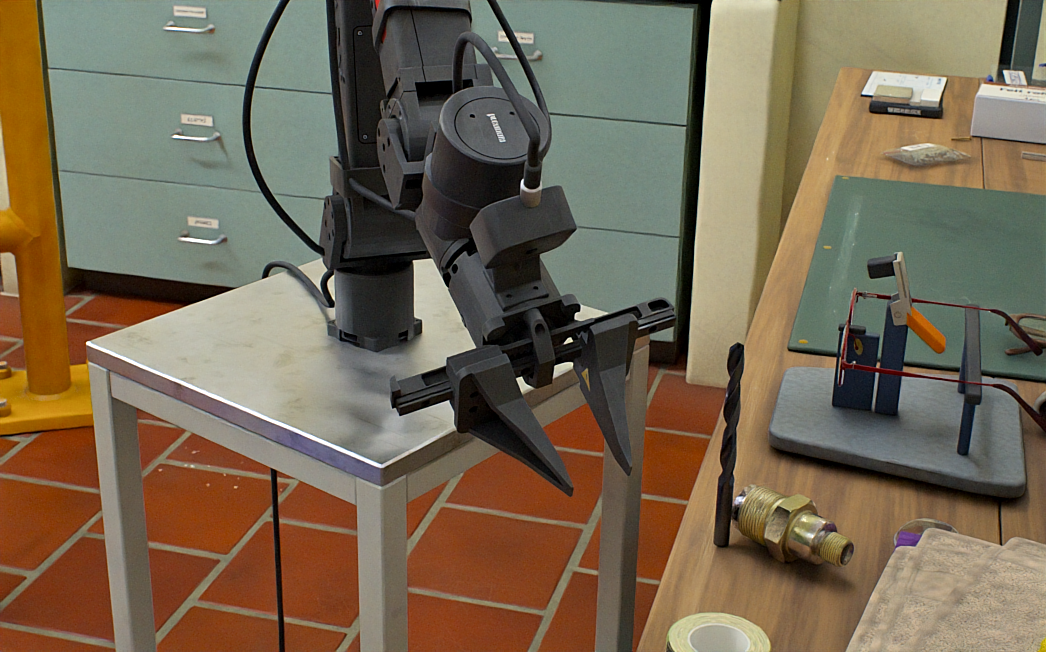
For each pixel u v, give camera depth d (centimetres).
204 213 322.6
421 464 98.9
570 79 290.5
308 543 242.7
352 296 111.8
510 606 227.4
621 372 81.8
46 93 326.4
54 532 244.0
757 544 90.7
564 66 289.9
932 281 132.6
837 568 88.4
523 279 82.8
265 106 309.6
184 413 107.7
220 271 326.8
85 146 324.3
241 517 249.9
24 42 258.2
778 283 132.6
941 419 103.7
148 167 322.1
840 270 134.7
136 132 319.8
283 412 102.5
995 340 120.3
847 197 155.3
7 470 263.2
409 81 90.0
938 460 97.9
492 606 227.1
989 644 76.0
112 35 312.9
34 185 267.6
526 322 81.9
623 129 291.3
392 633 101.1
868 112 191.2
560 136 295.2
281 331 115.7
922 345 119.0
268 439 102.5
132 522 118.1
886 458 98.1
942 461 97.8
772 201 307.3
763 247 299.8
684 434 283.3
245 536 244.6
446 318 119.0
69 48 316.7
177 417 108.4
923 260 137.7
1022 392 112.3
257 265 323.8
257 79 307.9
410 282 113.2
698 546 90.3
